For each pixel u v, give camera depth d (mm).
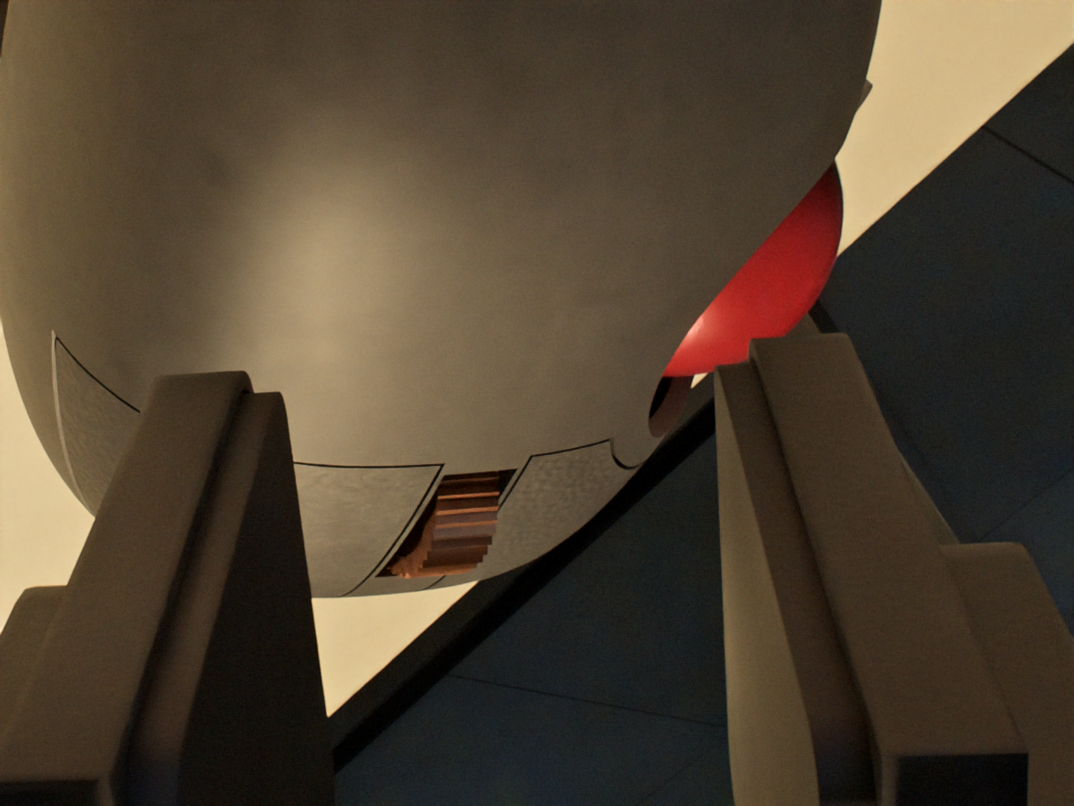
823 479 83
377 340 158
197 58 144
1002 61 234
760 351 97
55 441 188
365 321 156
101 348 167
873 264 1604
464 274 154
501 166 148
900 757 64
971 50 230
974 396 1819
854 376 92
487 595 1428
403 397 164
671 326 172
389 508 178
